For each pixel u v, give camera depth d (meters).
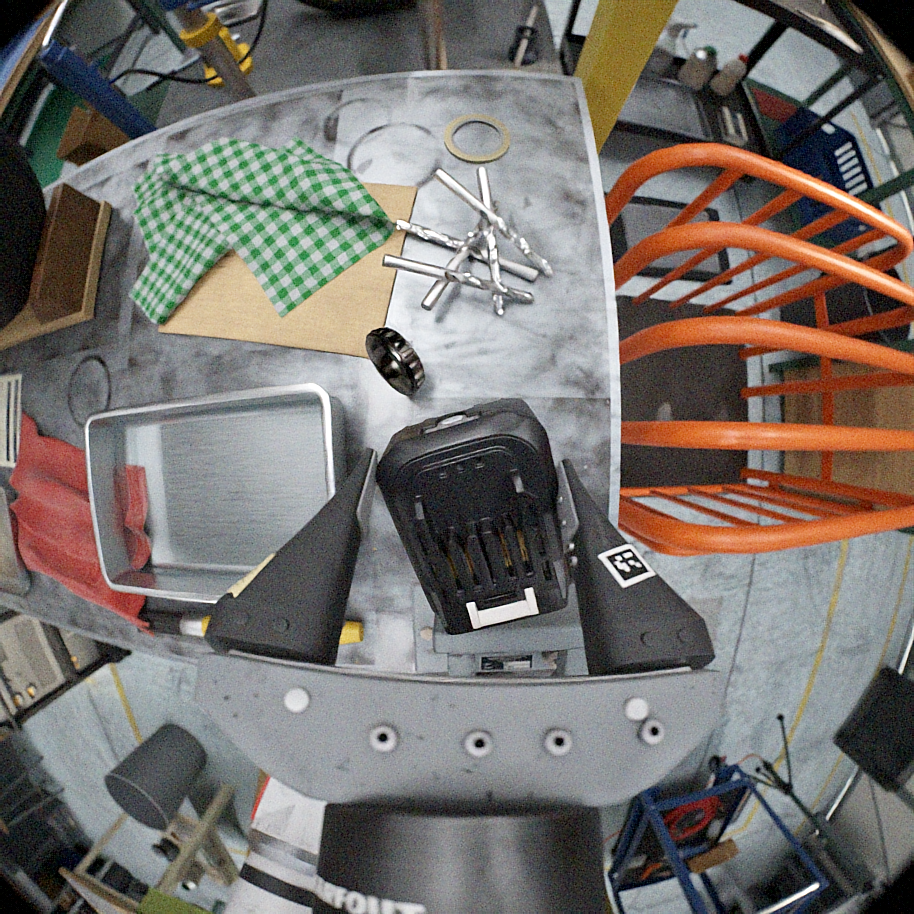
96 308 0.344
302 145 0.326
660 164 0.422
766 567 1.165
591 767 0.068
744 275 1.085
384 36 0.623
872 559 1.157
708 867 0.944
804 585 1.169
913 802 0.703
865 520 0.402
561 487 0.154
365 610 0.364
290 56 0.629
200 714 1.253
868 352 0.379
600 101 0.377
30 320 0.325
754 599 1.176
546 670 0.366
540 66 0.627
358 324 0.338
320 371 0.347
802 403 0.972
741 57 0.631
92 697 1.275
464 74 0.317
